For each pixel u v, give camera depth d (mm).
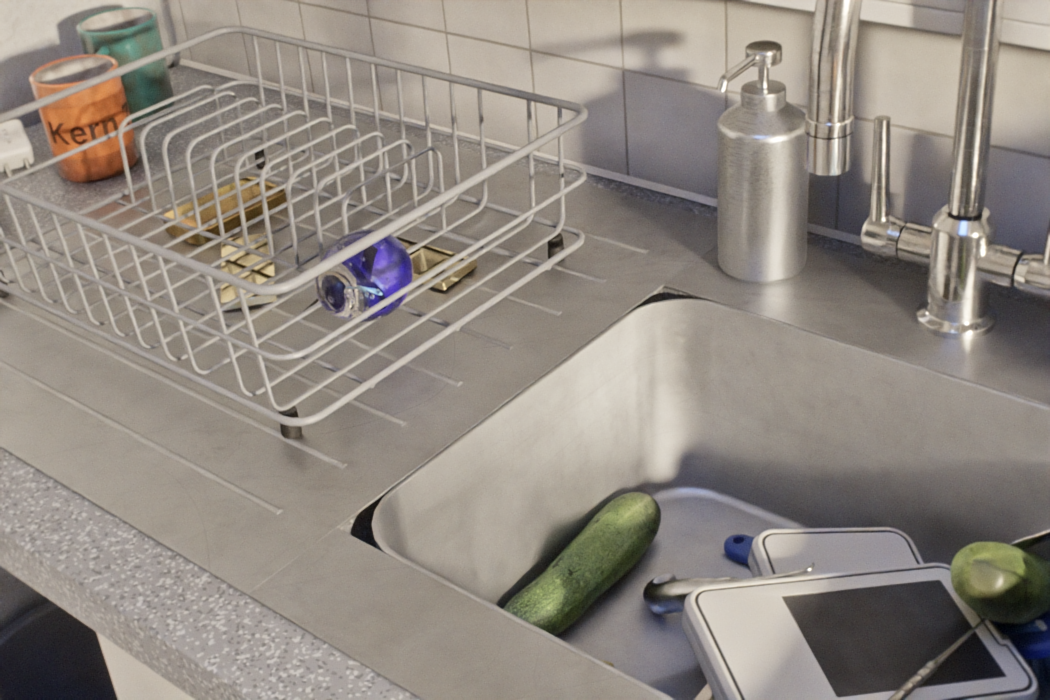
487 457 914
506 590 967
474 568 932
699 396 1048
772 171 975
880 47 980
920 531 967
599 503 1032
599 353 985
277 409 891
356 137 1111
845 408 966
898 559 913
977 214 906
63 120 1261
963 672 803
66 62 1307
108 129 1278
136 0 1523
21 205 1265
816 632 817
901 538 930
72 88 1145
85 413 954
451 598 762
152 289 1055
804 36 1017
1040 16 842
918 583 863
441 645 732
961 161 889
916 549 923
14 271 1047
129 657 877
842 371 955
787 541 913
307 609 765
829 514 1016
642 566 1021
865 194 1044
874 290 1002
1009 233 980
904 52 970
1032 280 892
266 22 1424
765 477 1042
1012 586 772
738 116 978
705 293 1019
